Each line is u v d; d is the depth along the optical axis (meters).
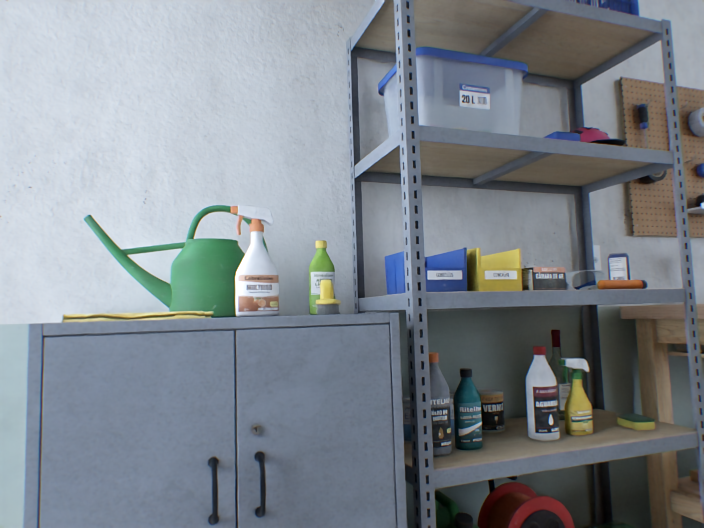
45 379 0.951
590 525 1.887
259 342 1.087
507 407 1.818
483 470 1.271
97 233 1.274
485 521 1.545
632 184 2.086
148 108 1.510
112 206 1.452
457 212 1.826
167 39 1.547
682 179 1.595
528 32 1.666
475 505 1.740
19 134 1.392
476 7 1.520
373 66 1.770
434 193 1.803
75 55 1.458
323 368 1.128
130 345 1.004
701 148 2.241
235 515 1.039
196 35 1.577
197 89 1.563
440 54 1.420
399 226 1.745
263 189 1.601
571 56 1.834
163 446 1.007
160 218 1.492
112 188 1.457
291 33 1.682
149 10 1.538
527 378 1.505
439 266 1.561
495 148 1.490
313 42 1.705
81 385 0.970
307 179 1.652
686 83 2.282
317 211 1.653
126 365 0.998
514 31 1.618
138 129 1.495
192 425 1.028
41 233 1.387
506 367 1.832
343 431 1.129
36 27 1.431
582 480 1.894
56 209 1.405
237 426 1.057
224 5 1.616
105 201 1.447
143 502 0.986
